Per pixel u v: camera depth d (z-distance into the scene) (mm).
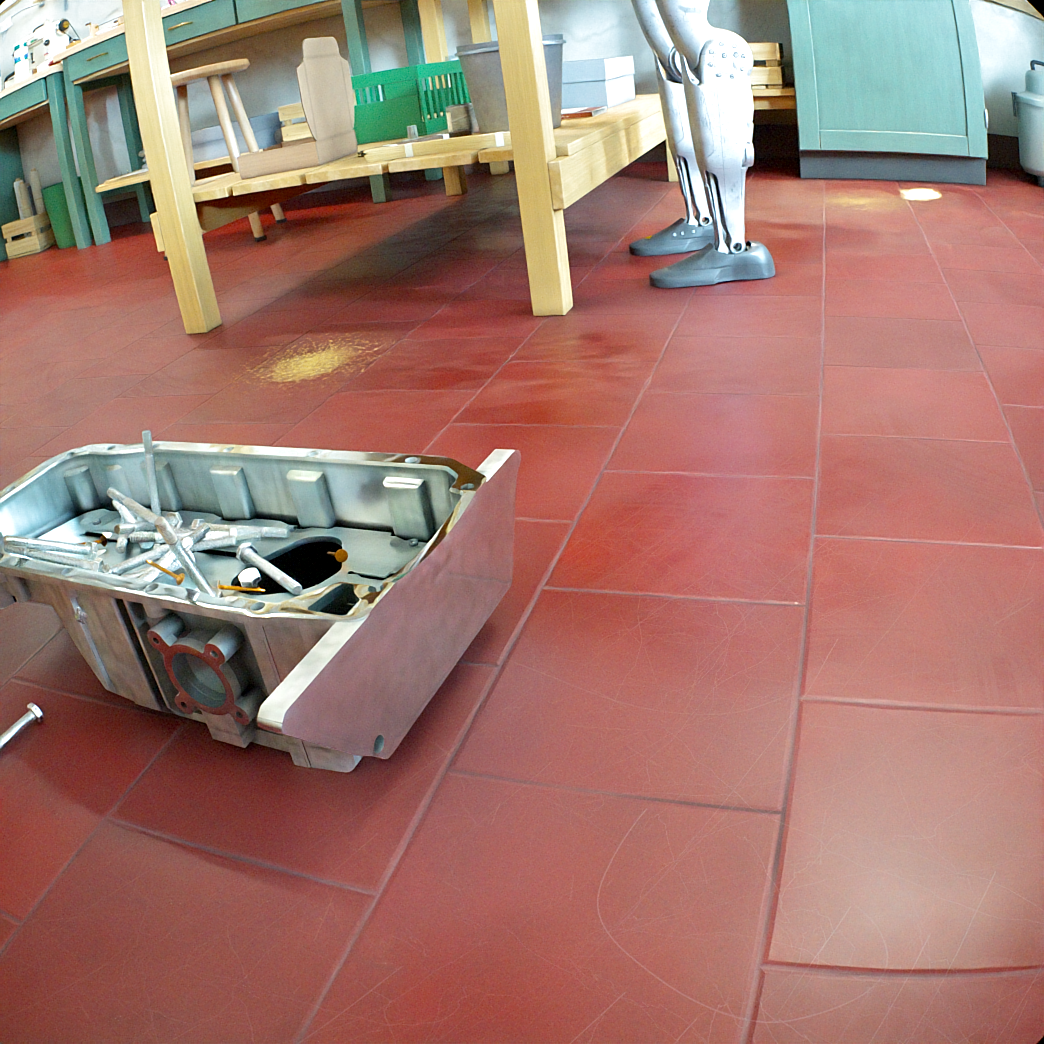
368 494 668
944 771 471
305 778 540
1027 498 713
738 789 489
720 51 1201
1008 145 2344
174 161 1398
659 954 402
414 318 1411
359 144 1785
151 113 1343
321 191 3175
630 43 2589
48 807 531
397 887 458
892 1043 330
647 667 595
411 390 1118
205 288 1520
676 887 436
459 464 628
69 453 767
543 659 617
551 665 611
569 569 713
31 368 1562
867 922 395
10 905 453
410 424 1020
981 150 1988
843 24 1952
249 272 1974
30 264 3057
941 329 1104
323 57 1450
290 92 3010
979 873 403
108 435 1143
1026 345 1029
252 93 3052
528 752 539
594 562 717
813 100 2083
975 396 908
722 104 1242
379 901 451
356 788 528
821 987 368
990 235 1566
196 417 1148
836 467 805
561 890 445
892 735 504
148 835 506
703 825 470
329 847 488
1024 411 863
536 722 562
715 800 484
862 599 626
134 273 2281
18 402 1372
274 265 1998
